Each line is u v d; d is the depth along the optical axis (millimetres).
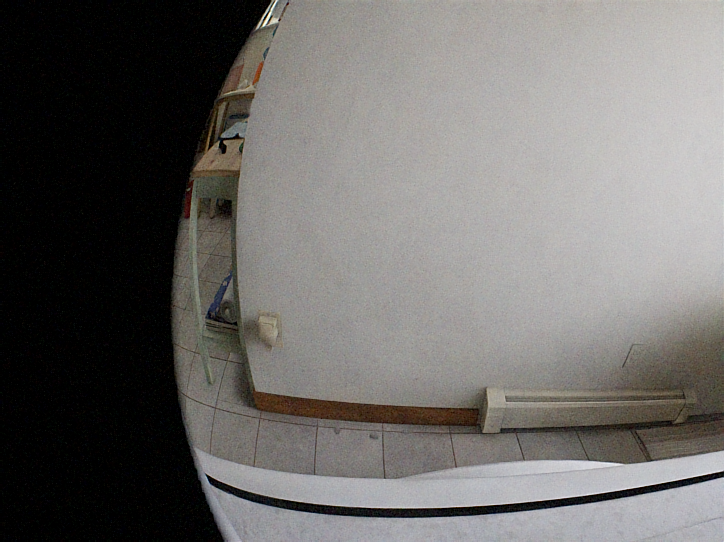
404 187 823
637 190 1181
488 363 1248
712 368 1882
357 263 843
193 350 605
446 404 1242
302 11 386
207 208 1048
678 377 1793
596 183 1103
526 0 719
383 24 568
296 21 392
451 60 717
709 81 1079
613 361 1537
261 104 450
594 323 1387
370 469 959
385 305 950
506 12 714
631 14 860
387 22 571
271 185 584
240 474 108
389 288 933
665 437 1786
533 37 785
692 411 2010
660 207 1256
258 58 925
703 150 1210
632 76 967
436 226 925
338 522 144
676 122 1111
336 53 534
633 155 1109
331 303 845
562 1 761
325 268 790
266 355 759
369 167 742
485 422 1288
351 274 846
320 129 611
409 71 675
